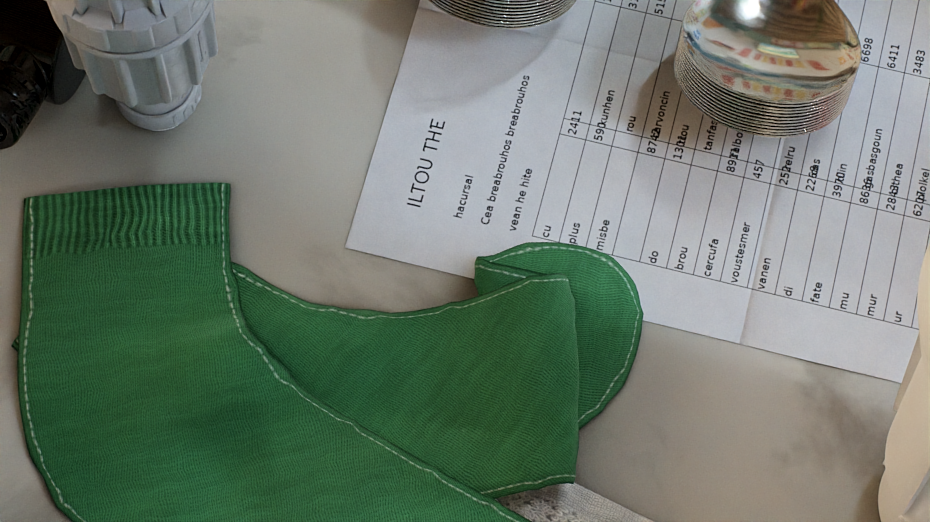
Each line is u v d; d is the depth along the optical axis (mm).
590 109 649
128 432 599
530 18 637
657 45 658
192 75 604
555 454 589
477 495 592
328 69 654
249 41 657
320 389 607
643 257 630
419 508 592
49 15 617
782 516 601
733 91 614
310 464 596
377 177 639
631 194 638
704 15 640
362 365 610
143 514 592
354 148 643
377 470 595
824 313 624
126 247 624
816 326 623
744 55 636
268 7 662
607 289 624
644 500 602
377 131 646
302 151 643
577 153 643
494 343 605
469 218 634
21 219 633
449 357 611
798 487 604
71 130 644
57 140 643
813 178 641
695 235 633
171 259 623
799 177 641
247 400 600
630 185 639
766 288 627
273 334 613
